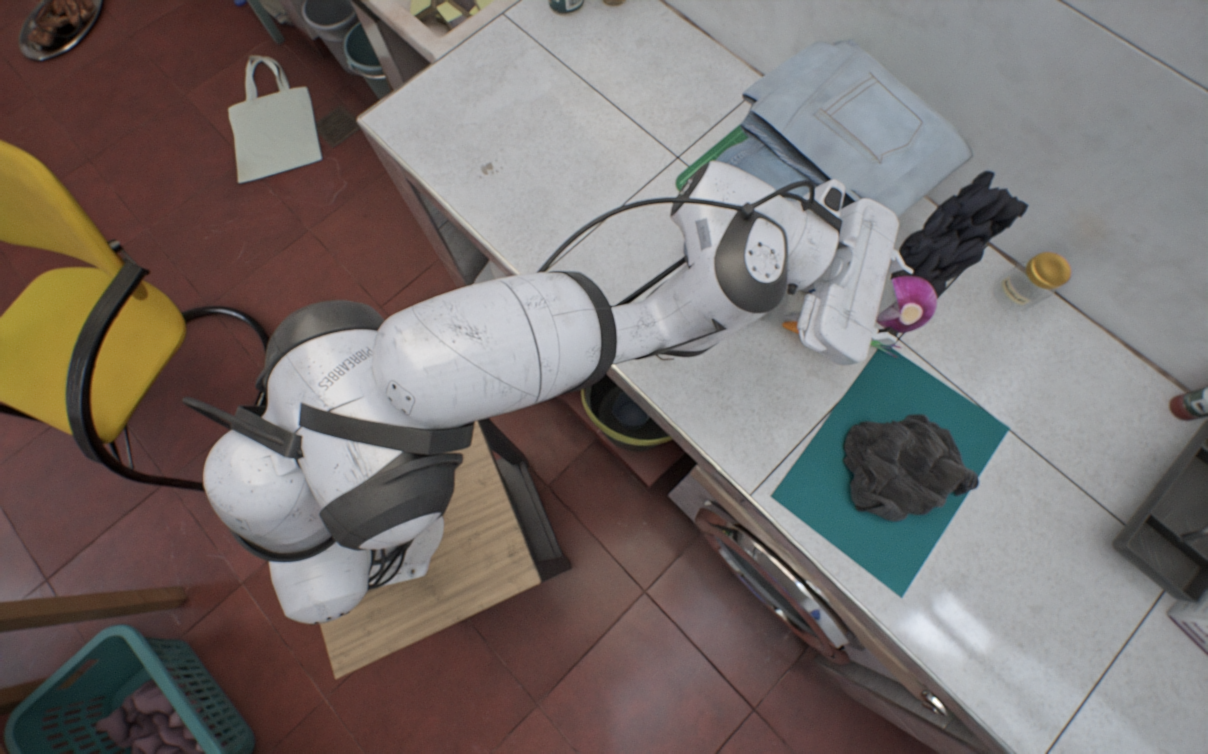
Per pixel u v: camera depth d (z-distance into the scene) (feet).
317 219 6.953
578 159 3.472
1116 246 2.726
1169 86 2.165
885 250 2.207
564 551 5.752
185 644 5.522
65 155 7.321
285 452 1.396
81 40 7.880
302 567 2.142
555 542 5.341
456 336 1.311
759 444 2.937
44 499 6.030
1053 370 3.015
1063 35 2.302
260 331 6.410
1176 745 2.506
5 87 7.670
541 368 1.413
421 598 3.299
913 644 2.647
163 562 5.813
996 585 2.714
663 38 3.731
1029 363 3.030
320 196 7.049
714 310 1.859
